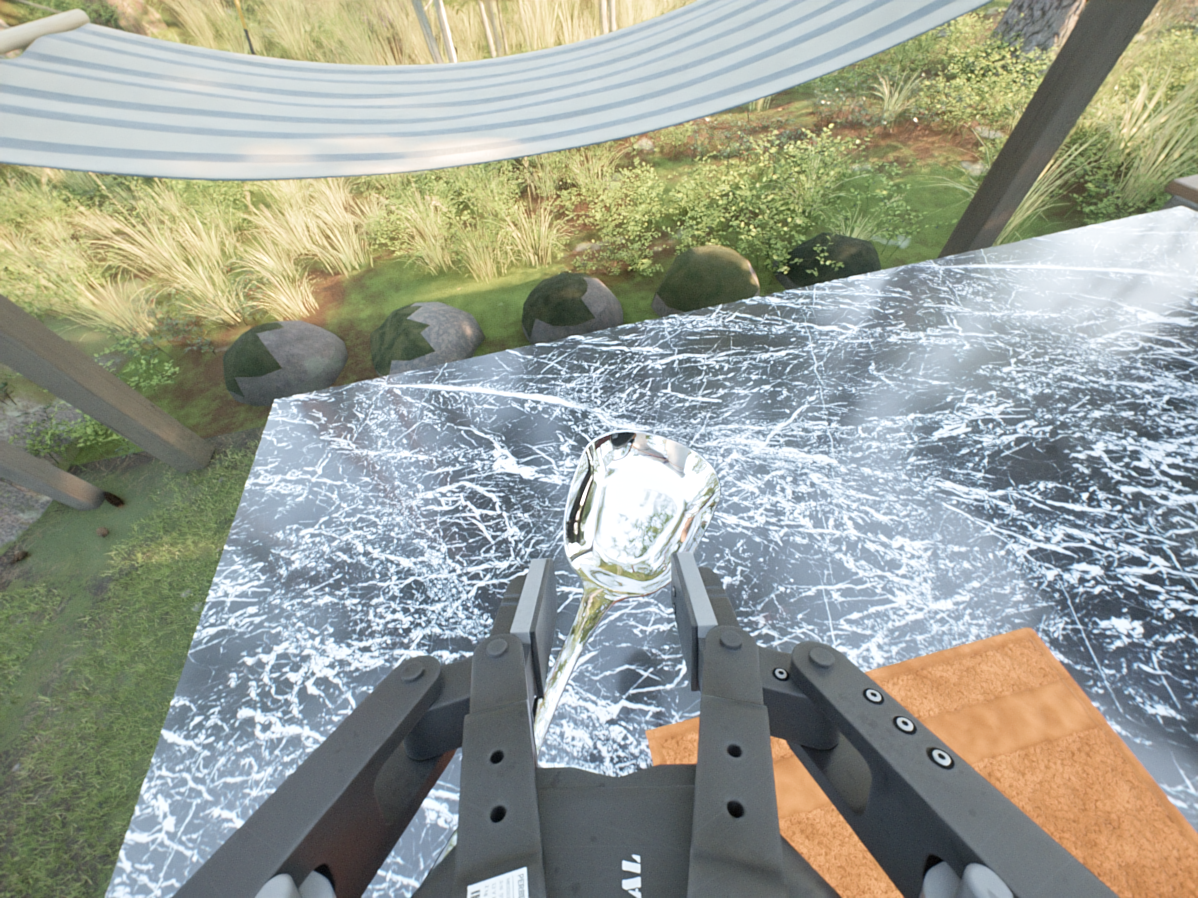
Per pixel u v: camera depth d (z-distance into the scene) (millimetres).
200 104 849
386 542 403
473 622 351
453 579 375
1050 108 1209
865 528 369
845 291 564
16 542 1497
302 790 74
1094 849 241
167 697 1146
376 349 1856
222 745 315
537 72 1084
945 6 745
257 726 320
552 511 407
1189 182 745
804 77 753
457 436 474
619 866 62
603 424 465
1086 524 354
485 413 491
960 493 380
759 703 84
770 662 99
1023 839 61
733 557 364
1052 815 251
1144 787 254
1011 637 307
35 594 1360
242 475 1587
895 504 380
